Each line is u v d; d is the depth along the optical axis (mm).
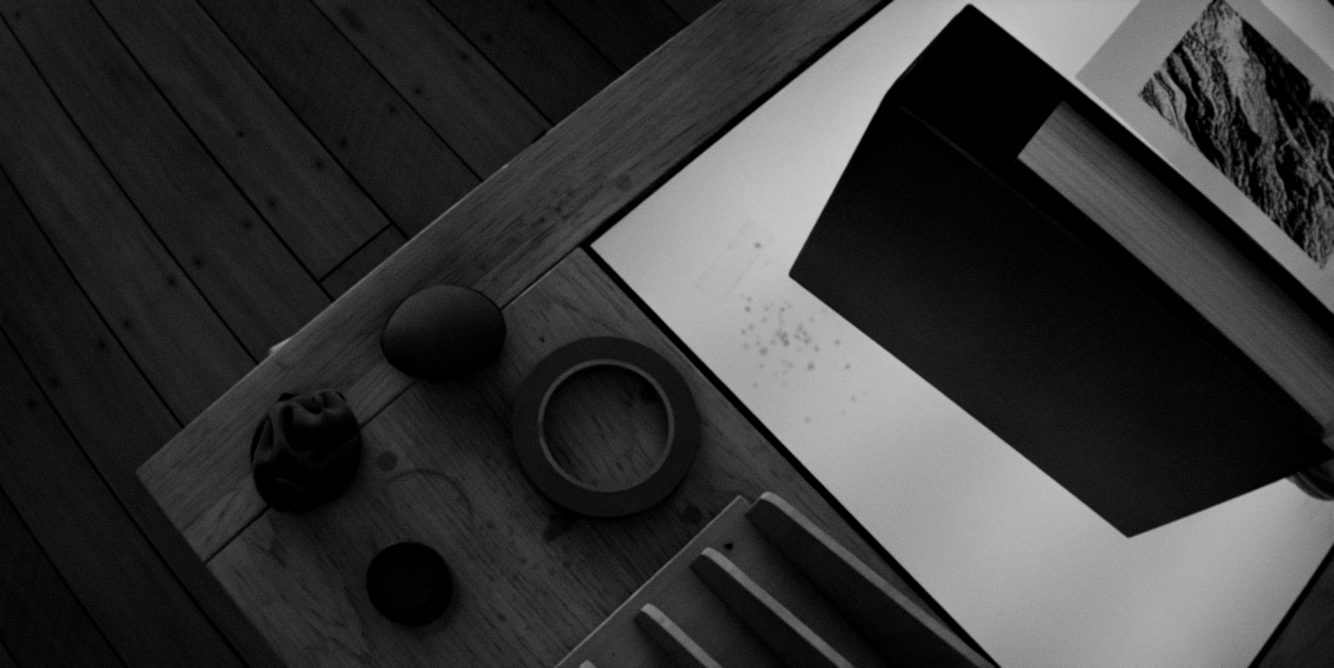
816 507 727
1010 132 629
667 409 722
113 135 1698
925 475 742
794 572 700
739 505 709
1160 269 555
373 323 730
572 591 693
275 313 1643
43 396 1559
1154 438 627
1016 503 743
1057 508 745
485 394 724
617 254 764
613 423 728
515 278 750
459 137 1764
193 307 1630
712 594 690
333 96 1761
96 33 1750
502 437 717
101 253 1637
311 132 1742
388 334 710
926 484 740
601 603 693
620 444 725
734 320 759
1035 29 863
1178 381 569
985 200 563
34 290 1605
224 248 1664
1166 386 580
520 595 688
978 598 720
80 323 1600
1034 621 720
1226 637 730
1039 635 717
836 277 729
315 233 1688
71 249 1632
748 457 732
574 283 754
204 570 1517
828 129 812
